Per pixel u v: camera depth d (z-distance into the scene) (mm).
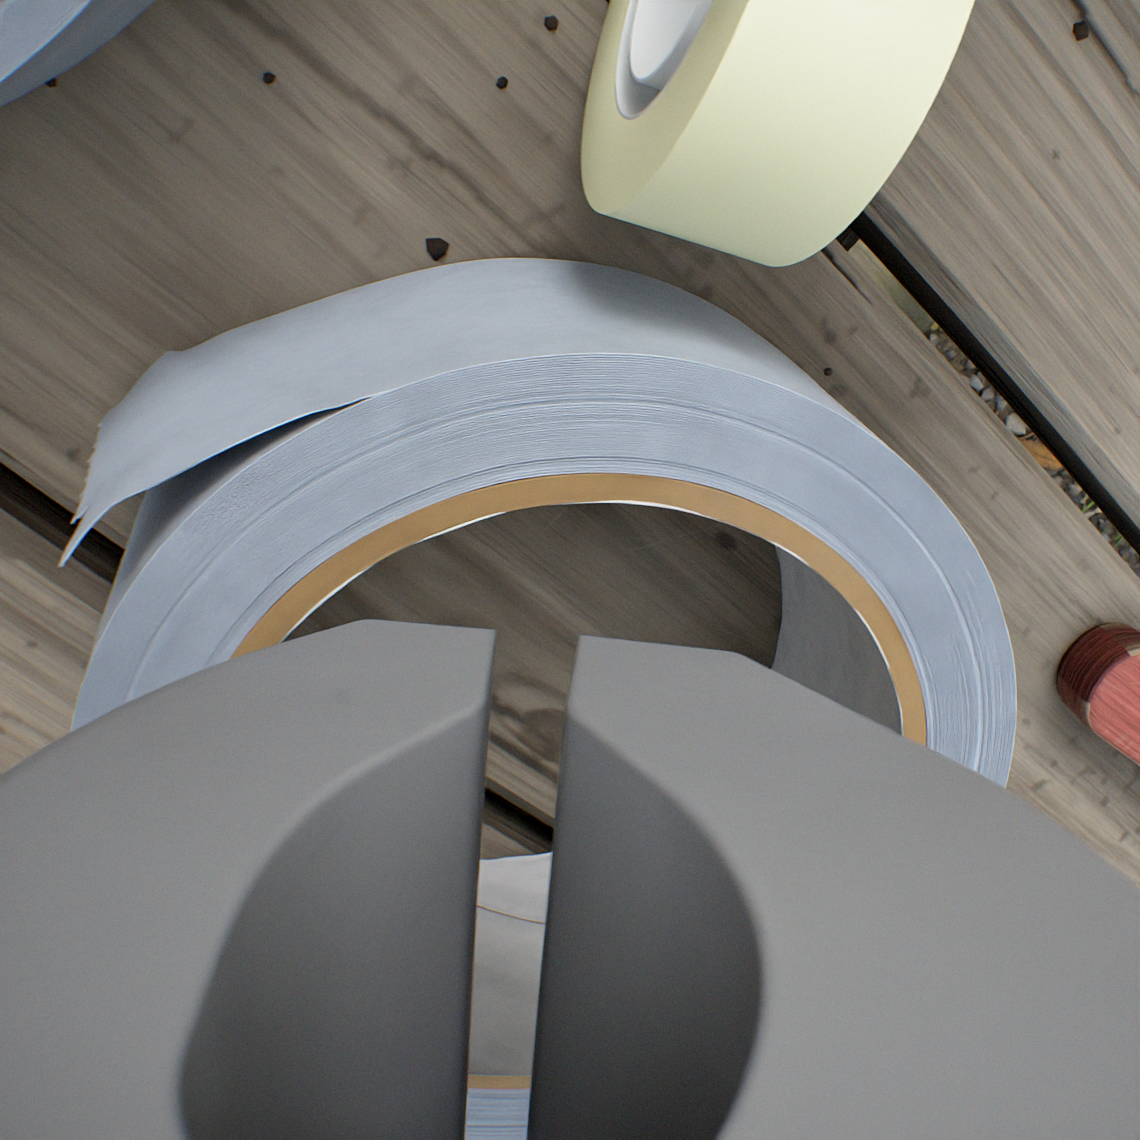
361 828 69
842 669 164
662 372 119
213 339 145
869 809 71
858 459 129
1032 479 192
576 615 178
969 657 144
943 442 184
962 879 63
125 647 114
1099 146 171
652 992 74
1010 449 189
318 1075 68
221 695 77
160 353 147
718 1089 61
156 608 114
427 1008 84
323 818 64
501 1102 153
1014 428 1168
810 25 99
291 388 118
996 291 176
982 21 159
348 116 142
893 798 73
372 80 141
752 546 182
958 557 137
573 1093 87
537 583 175
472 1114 153
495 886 186
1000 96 164
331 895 67
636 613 181
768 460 126
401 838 75
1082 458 196
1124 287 182
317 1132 69
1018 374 185
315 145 142
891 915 59
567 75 147
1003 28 160
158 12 130
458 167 148
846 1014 51
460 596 172
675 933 70
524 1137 158
